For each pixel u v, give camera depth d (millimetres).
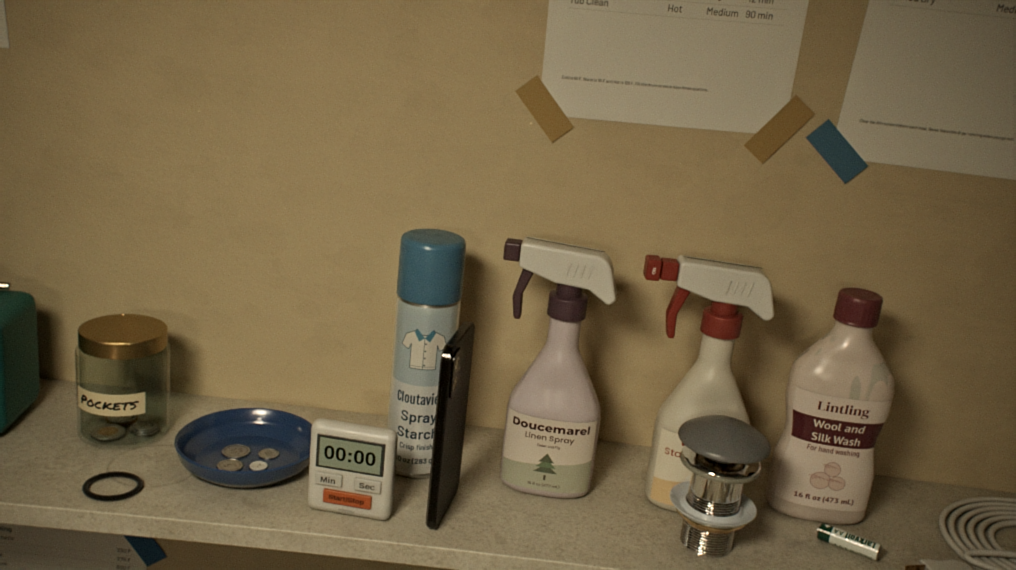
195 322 1005
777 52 898
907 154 921
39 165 962
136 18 916
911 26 887
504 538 840
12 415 917
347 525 835
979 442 1007
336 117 935
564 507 896
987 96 902
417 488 900
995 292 959
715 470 824
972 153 918
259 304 996
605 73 909
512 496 904
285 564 1087
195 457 901
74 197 970
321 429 824
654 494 909
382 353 1006
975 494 1007
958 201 934
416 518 855
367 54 916
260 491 870
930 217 939
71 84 937
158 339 903
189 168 956
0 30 924
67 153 957
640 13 892
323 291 989
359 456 824
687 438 823
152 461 900
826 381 878
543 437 887
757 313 860
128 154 955
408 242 855
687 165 934
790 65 901
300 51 918
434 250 848
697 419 843
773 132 919
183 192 964
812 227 947
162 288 995
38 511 823
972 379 987
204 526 821
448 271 858
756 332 982
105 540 1085
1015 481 1018
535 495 910
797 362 898
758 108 913
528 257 853
